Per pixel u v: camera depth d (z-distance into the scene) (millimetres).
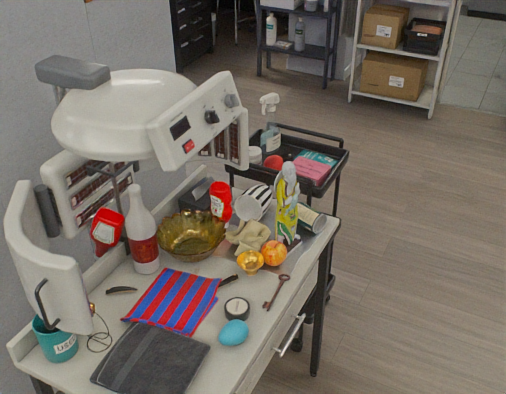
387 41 3792
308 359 2283
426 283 2626
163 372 1254
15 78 1586
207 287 1509
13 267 1780
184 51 4577
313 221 1662
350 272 2693
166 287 1516
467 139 3702
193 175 1861
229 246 1657
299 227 1725
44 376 1295
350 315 2472
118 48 1946
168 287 1516
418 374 2217
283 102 4180
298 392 2158
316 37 4393
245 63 4792
